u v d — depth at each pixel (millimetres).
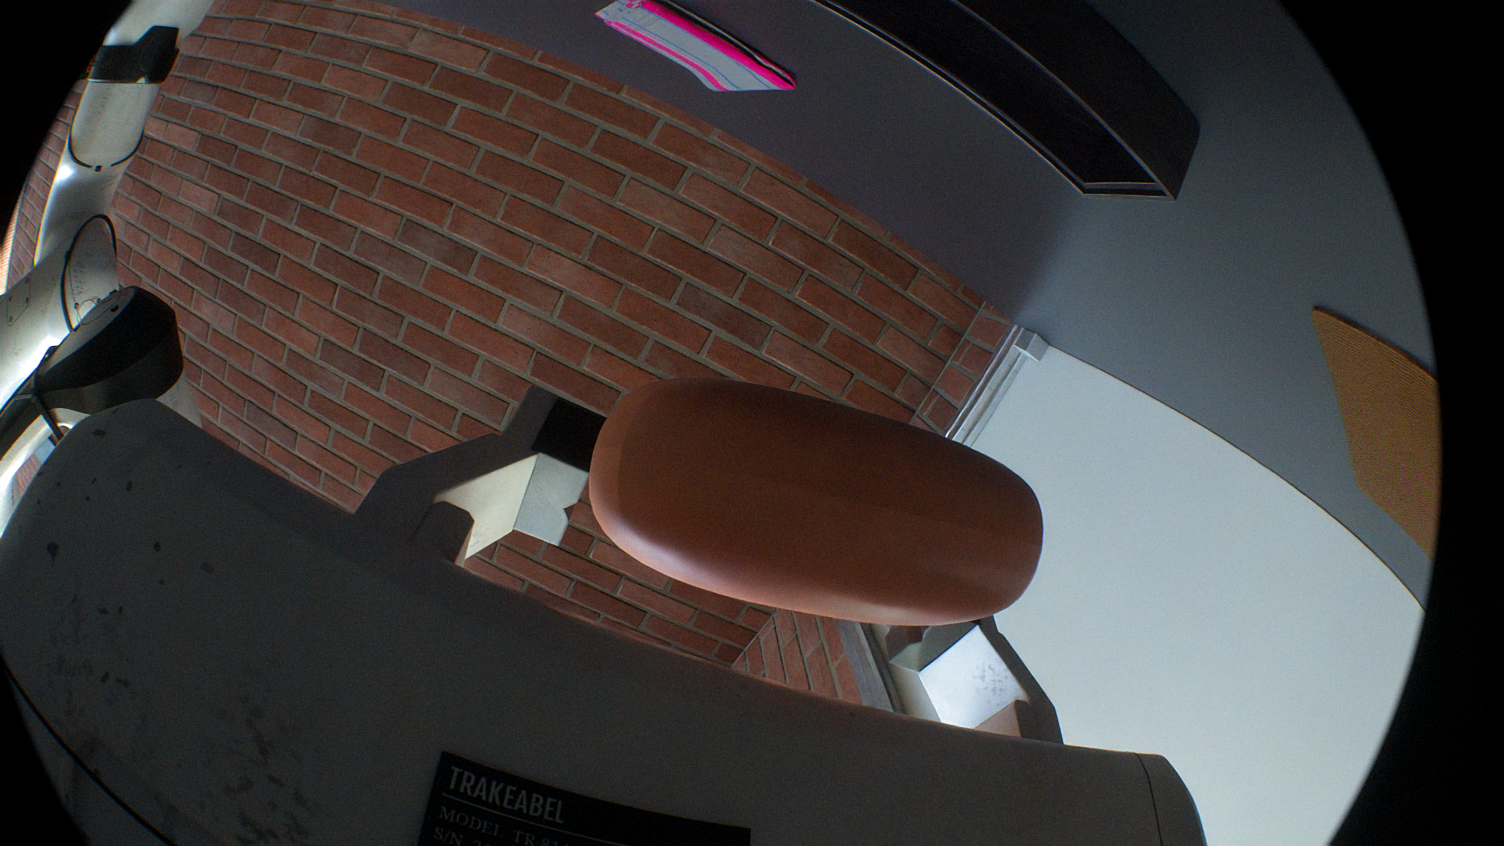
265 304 1254
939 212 552
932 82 266
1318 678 245
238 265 1201
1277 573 344
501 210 1221
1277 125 85
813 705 63
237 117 1028
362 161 1141
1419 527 115
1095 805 65
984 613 72
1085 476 676
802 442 67
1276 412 280
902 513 66
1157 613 480
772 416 68
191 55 887
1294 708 259
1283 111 77
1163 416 574
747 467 65
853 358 1380
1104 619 549
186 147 1025
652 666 58
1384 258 69
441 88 1090
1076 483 687
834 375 1393
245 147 1071
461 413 1401
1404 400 96
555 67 1094
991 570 68
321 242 1209
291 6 910
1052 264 450
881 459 68
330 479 1455
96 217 257
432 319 1307
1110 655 516
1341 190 74
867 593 69
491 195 1204
